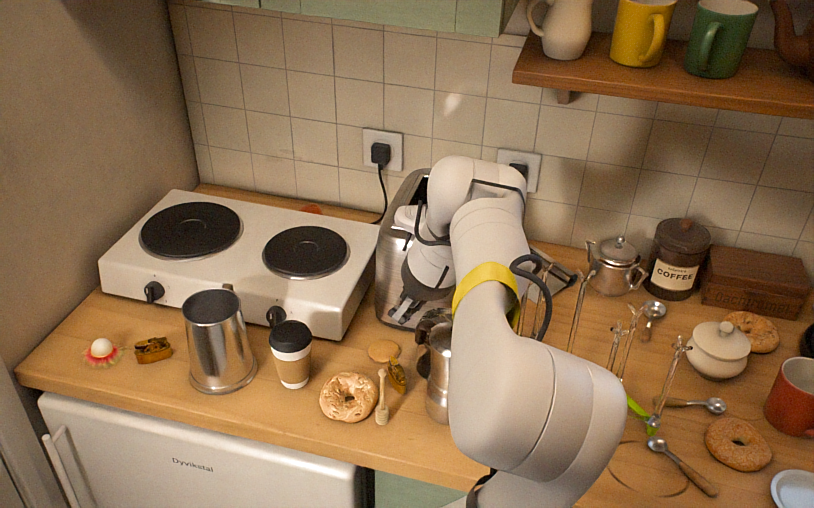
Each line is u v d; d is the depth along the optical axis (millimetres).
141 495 1289
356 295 1276
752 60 1140
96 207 1314
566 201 1430
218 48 1436
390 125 1434
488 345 490
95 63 1245
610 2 1203
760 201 1326
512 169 753
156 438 1170
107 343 1185
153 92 1421
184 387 1157
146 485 1264
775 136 1252
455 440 490
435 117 1398
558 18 1090
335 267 1284
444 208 739
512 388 456
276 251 1308
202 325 1068
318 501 1154
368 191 1541
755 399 1169
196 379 1147
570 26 1089
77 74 1208
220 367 1119
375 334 1265
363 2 988
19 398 1193
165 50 1436
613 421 476
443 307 1215
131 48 1332
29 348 1213
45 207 1189
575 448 467
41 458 1274
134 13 1324
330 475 1105
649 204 1387
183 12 1410
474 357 497
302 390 1157
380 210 1562
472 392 478
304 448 1098
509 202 694
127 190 1395
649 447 1086
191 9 1402
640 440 1096
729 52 1051
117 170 1354
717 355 1152
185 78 1497
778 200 1317
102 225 1340
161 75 1437
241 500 1213
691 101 1052
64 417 1203
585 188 1402
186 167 1588
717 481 1043
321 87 1425
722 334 1171
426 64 1340
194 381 1152
